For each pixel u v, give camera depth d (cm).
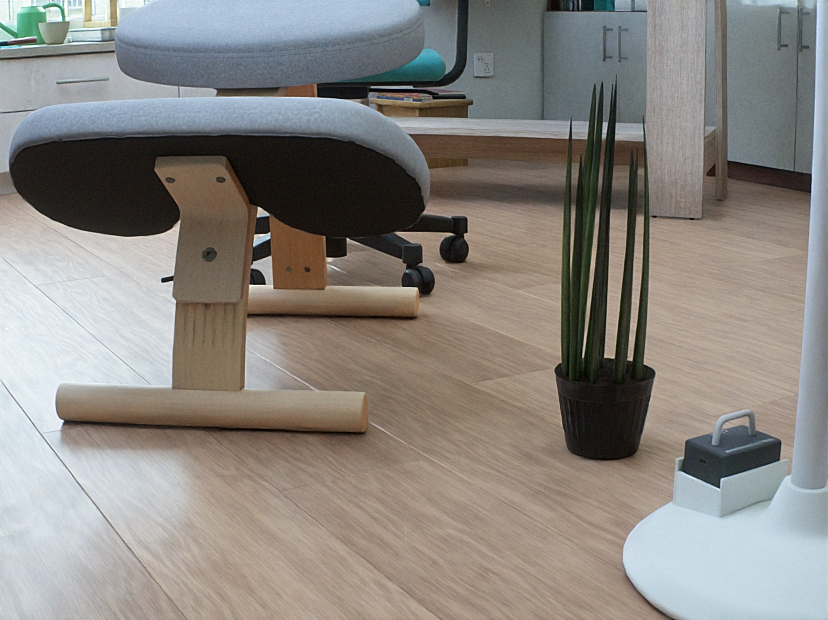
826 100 95.9
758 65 344.4
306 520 122.3
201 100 136.5
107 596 105.5
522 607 103.4
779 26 329.4
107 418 150.1
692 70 285.4
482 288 223.5
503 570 110.6
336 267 243.5
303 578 109.5
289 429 148.1
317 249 200.8
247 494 129.1
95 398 149.5
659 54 287.3
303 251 201.2
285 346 186.6
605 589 106.2
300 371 173.5
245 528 120.4
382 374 171.6
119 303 216.0
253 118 134.4
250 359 179.8
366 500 127.3
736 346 183.0
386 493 129.1
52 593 105.8
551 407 156.3
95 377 171.5
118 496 128.4
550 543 116.1
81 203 154.8
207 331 149.2
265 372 173.2
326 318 203.3
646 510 123.2
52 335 194.6
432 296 217.8
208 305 151.2
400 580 108.9
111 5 365.0
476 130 310.5
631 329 194.0
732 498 110.5
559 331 193.1
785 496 104.8
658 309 206.4
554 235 275.1
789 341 185.2
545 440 144.4
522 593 106.0
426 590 106.9
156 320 203.5
